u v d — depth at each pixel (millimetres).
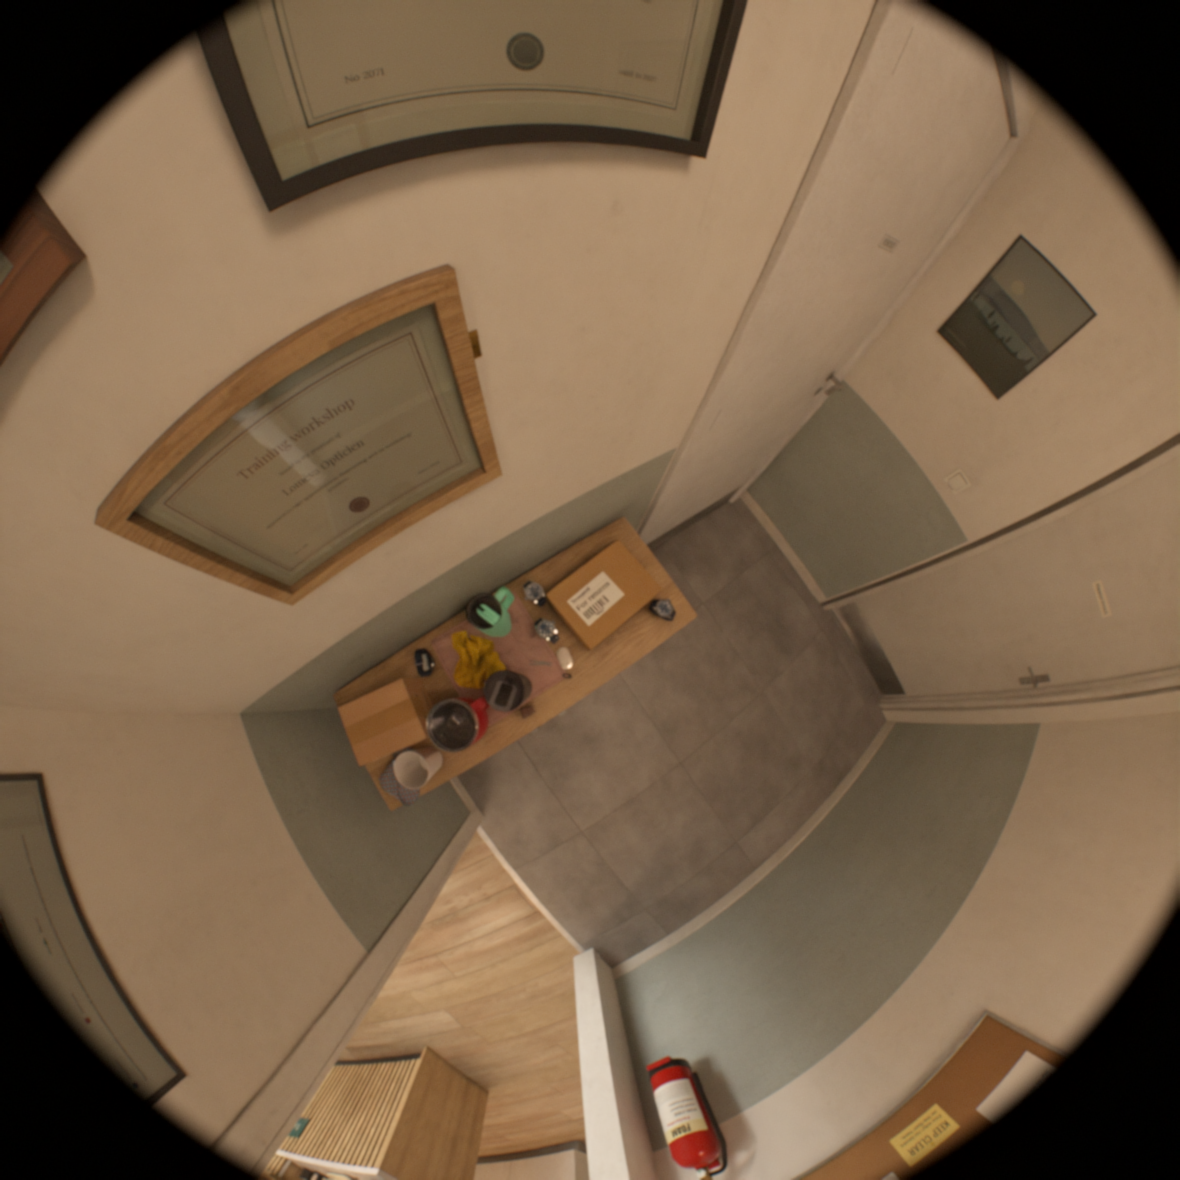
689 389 539
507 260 196
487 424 340
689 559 1755
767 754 1461
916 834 769
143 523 137
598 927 1150
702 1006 653
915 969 317
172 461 129
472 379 274
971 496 704
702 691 1549
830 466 1241
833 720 1524
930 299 486
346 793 676
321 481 272
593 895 1210
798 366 681
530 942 1100
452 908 1132
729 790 1401
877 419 919
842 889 819
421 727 631
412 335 211
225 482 190
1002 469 555
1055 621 508
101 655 153
